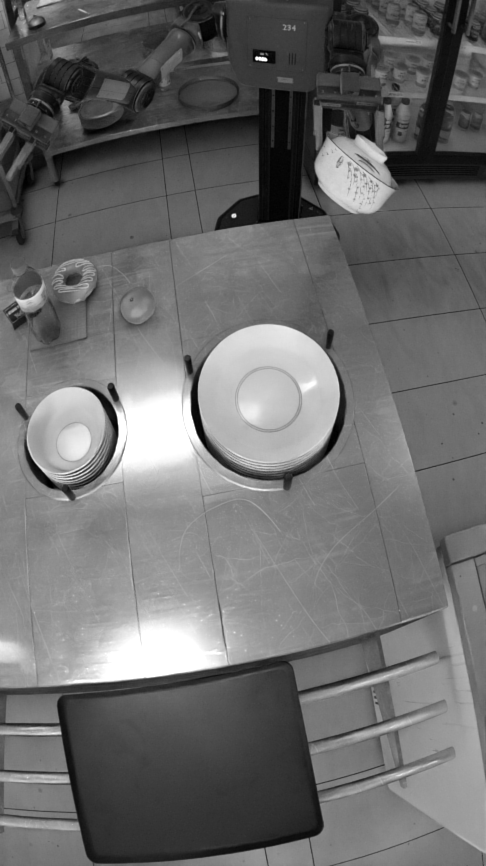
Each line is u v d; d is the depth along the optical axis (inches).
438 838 48.48
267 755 29.48
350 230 90.45
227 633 29.54
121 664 28.77
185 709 30.98
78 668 28.61
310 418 35.07
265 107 59.78
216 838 26.89
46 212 95.97
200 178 97.65
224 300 39.73
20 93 85.34
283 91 56.94
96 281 41.11
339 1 60.35
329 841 49.91
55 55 87.97
